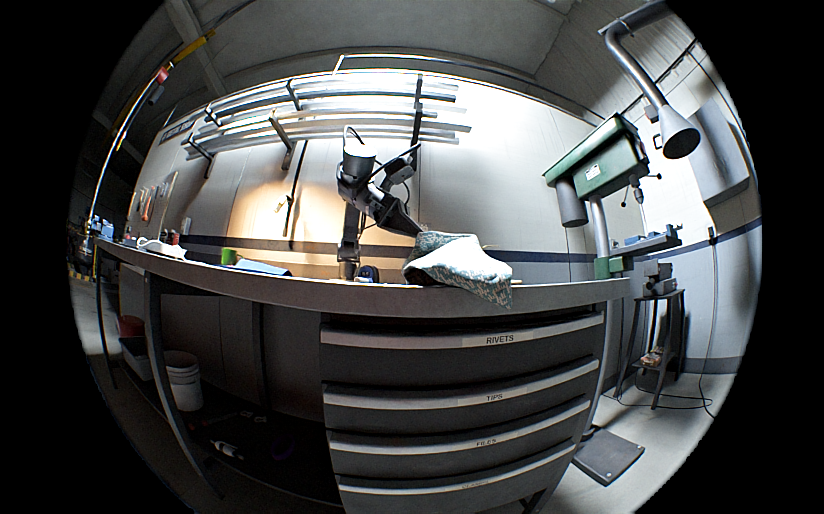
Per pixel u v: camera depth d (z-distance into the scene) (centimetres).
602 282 28.8
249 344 82.5
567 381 27.0
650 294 79.9
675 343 66.9
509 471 20.5
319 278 91.6
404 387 26.0
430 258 27.9
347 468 20.7
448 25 211.9
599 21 87.9
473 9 176.9
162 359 21.3
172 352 47.1
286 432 56.3
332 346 25.8
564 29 158.6
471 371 26.6
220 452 25.2
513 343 28.0
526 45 219.9
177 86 169.4
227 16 77.1
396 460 22.1
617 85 119.5
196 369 49.2
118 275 124.7
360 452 22.0
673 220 88.4
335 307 24.5
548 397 26.2
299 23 180.3
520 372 27.0
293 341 86.4
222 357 77.9
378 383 25.2
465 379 26.3
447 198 108.3
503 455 23.2
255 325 77.6
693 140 29.2
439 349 27.0
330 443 20.1
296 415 76.9
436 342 25.0
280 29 179.1
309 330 88.6
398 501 19.1
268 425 56.3
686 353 49.6
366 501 18.5
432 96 102.3
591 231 115.0
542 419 23.6
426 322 29.5
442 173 111.2
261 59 227.7
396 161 38.1
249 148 104.9
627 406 60.8
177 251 40.7
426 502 19.4
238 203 97.2
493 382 26.6
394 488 18.8
